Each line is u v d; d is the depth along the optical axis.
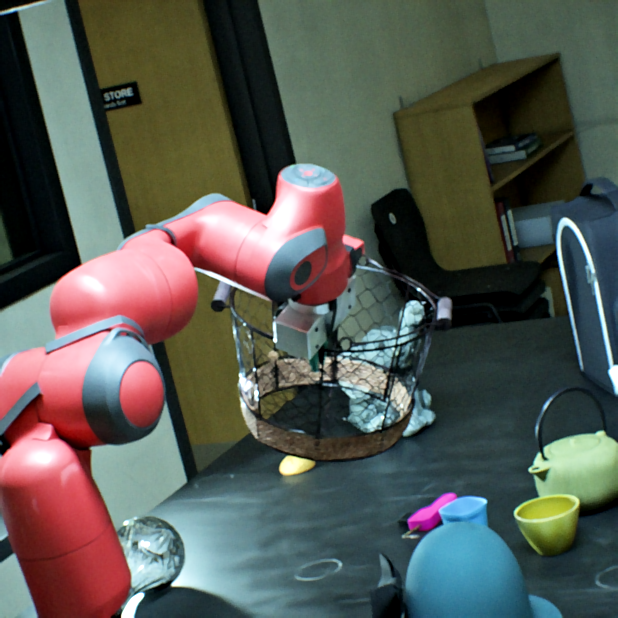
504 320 5.854
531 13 7.258
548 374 3.452
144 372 1.686
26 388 1.715
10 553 2.903
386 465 3.123
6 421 1.723
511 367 3.572
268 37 5.444
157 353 4.617
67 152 4.356
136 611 2.681
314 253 2.022
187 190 5.582
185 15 5.398
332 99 5.822
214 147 5.495
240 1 5.356
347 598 2.529
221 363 5.724
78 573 1.681
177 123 5.525
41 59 4.293
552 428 3.097
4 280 4.043
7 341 4.041
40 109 4.247
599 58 7.184
